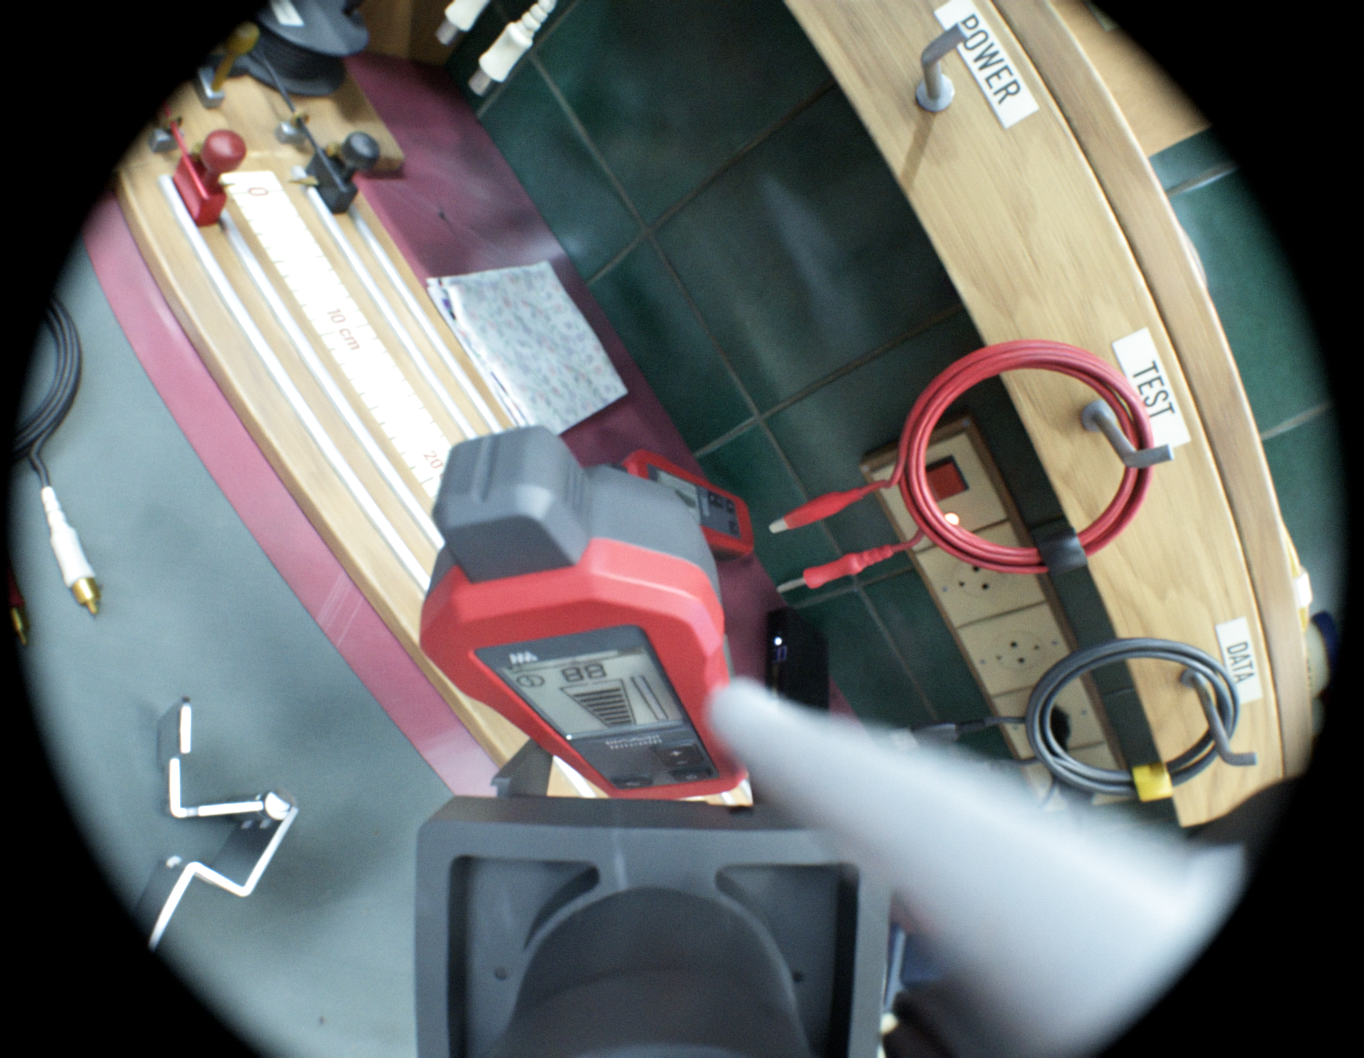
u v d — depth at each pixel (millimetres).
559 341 484
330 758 252
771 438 563
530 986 95
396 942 240
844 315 485
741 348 534
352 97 387
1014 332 231
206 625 232
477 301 421
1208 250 355
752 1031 71
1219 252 352
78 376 212
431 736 295
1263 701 246
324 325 312
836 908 129
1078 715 518
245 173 300
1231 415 207
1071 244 208
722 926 105
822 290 484
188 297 256
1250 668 243
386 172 411
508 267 483
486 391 391
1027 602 493
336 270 330
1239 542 227
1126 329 212
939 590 523
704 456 600
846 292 477
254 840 182
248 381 269
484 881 126
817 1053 124
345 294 330
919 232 434
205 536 243
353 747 261
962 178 213
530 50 485
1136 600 255
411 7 419
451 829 115
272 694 243
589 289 569
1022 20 179
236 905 201
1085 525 251
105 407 224
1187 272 194
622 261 542
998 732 602
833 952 128
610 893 115
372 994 223
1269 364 366
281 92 315
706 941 97
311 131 348
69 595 193
